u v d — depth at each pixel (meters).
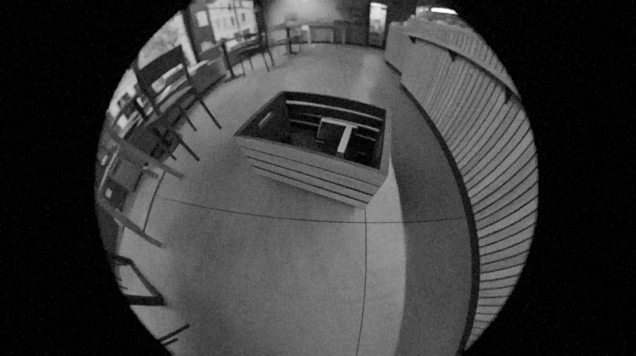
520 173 0.150
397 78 1.513
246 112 1.066
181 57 0.361
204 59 1.522
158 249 0.497
